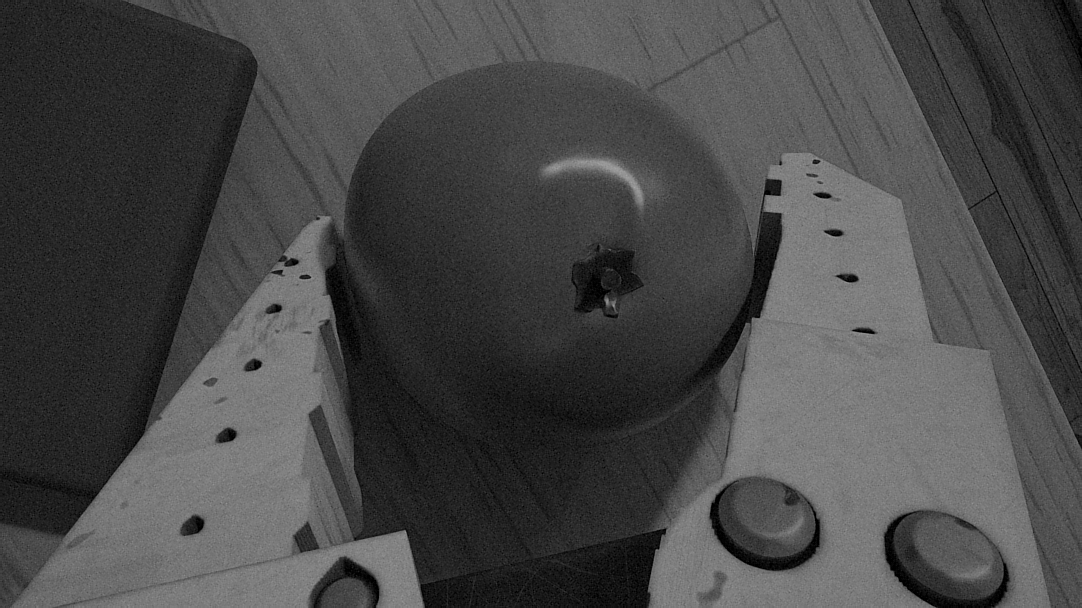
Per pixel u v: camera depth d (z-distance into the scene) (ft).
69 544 0.193
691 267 0.242
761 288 0.329
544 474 0.402
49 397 0.314
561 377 0.245
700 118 0.415
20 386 0.312
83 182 0.315
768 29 0.422
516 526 0.400
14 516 0.351
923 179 0.445
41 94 0.310
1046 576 0.471
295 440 0.219
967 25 3.695
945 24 3.669
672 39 0.411
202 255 0.364
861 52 0.434
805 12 0.426
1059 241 3.841
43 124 0.311
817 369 0.179
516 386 0.249
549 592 0.165
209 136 0.325
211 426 0.226
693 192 0.248
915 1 3.632
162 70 0.320
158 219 0.321
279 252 0.372
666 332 0.244
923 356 0.181
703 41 0.414
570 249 0.233
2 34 0.307
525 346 0.240
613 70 0.404
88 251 0.316
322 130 0.374
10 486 0.350
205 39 0.324
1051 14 3.793
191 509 0.200
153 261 0.321
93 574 0.185
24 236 0.311
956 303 0.452
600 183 0.235
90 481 0.318
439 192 0.237
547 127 0.238
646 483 0.415
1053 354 3.852
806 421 0.167
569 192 0.232
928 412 0.167
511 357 0.243
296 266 0.302
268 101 0.369
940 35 3.665
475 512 0.395
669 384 0.260
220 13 0.363
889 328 0.237
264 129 0.369
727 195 0.266
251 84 0.338
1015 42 3.754
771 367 0.181
